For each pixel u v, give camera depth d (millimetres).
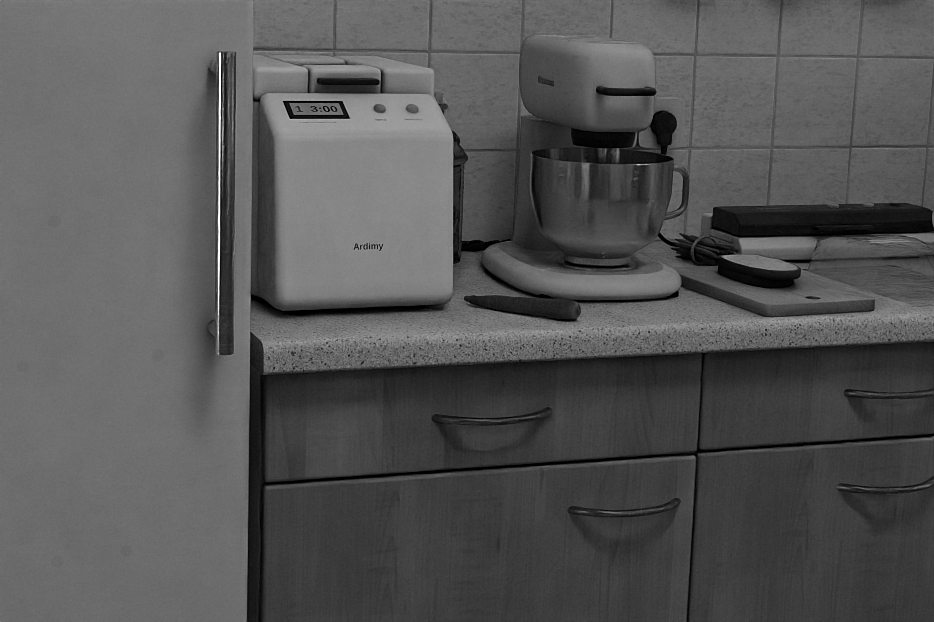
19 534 2085
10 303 2029
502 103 2892
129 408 2100
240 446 2155
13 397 2051
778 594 2545
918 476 2586
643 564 2460
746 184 3072
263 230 2350
